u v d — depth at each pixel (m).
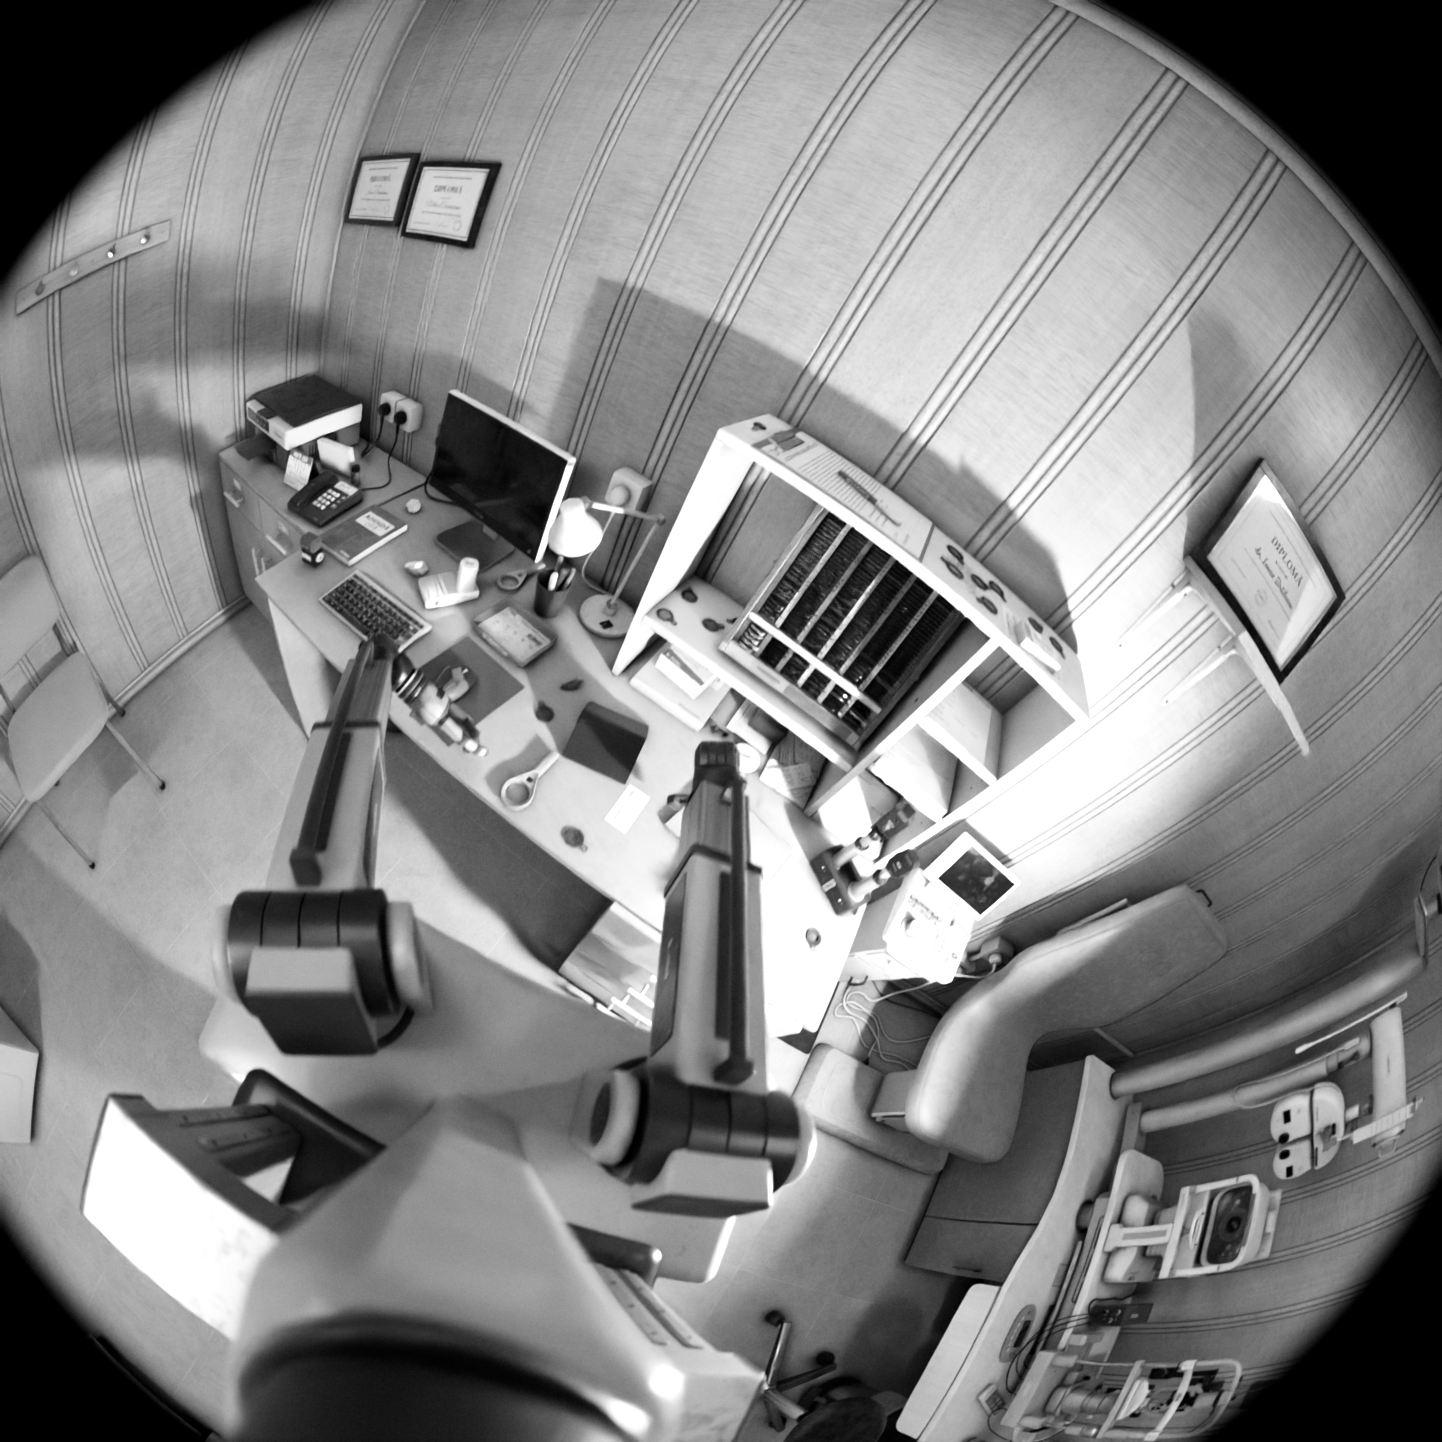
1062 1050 1.769
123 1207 0.076
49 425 0.379
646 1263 0.371
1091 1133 1.147
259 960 0.265
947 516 0.885
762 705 1.095
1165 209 0.274
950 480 0.838
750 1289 1.120
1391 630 0.392
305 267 0.854
